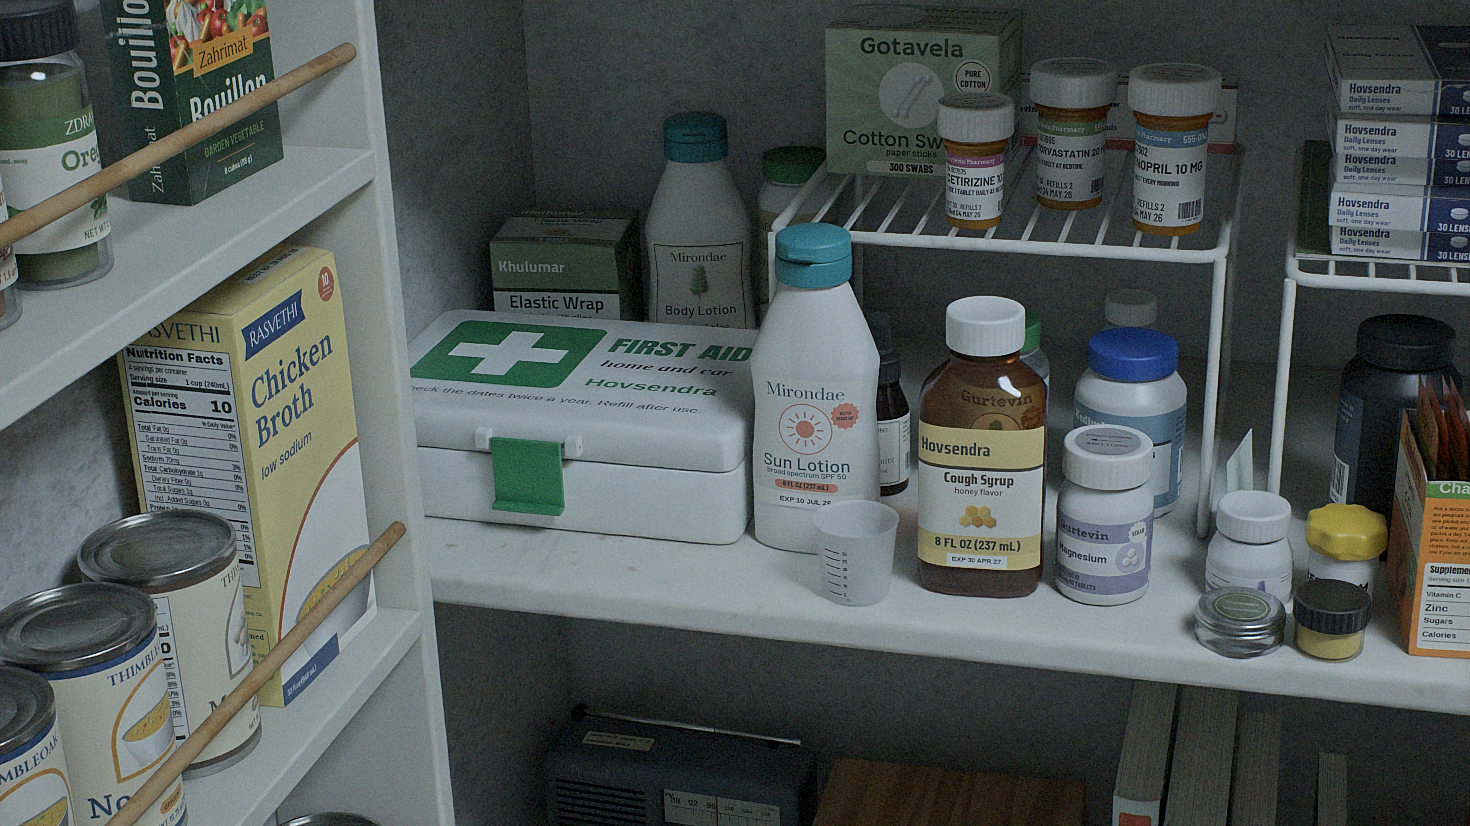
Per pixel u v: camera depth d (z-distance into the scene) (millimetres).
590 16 1365
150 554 887
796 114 1354
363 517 1009
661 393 1142
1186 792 1198
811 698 1528
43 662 796
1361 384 1050
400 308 985
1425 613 976
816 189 1266
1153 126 1072
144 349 896
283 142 955
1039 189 1112
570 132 1402
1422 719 1403
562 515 1132
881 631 1037
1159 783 1179
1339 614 970
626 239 1311
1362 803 1440
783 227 1094
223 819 872
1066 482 1038
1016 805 1359
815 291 1048
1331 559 1007
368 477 1016
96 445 922
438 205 1267
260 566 924
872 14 1177
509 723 1460
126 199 881
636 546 1118
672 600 1065
